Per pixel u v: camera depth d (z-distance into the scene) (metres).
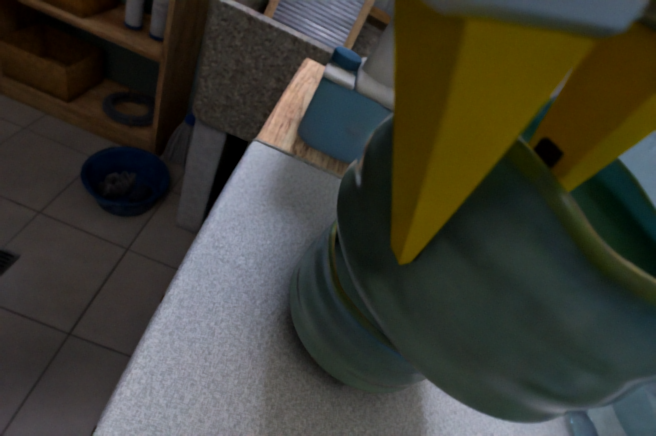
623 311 0.055
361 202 0.097
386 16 1.060
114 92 1.385
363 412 0.209
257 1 0.906
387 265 0.085
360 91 0.325
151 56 1.045
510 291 0.064
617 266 0.052
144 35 1.096
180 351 0.186
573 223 0.054
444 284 0.072
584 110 0.053
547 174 0.055
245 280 0.237
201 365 0.186
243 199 0.287
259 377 0.197
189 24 1.085
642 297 0.051
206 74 0.770
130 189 1.211
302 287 0.202
